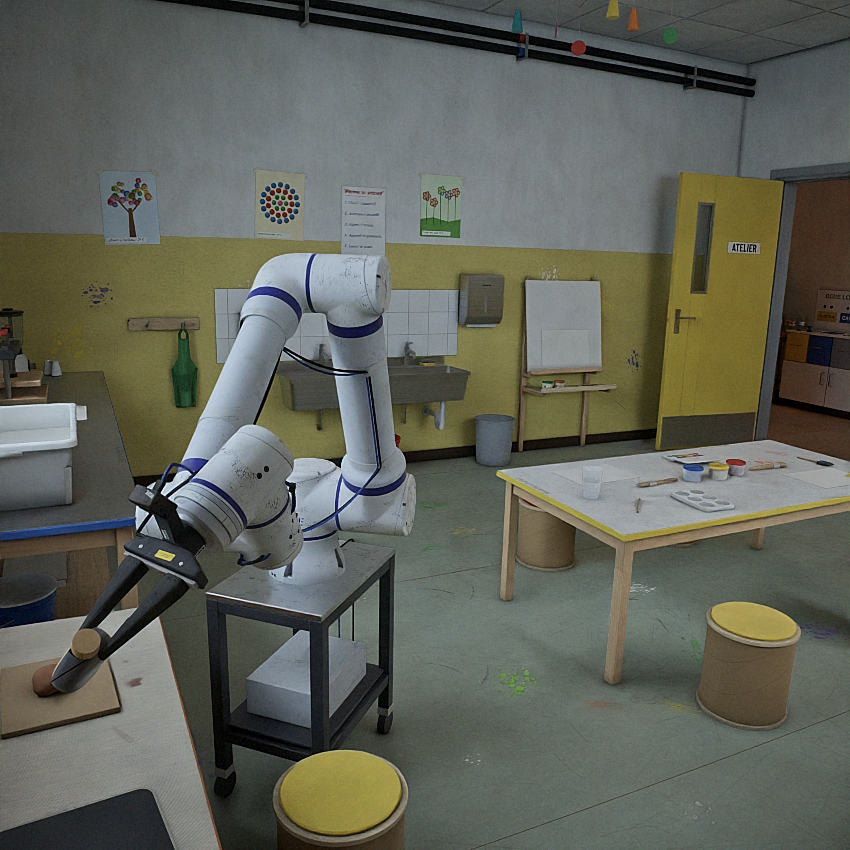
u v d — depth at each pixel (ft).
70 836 3.467
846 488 9.526
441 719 7.555
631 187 18.270
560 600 10.324
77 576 8.967
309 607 5.719
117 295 13.832
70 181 13.094
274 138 14.438
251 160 14.344
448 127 15.915
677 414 18.790
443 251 16.480
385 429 5.538
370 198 15.509
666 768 6.859
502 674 8.417
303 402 14.518
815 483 9.707
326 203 15.149
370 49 14.853
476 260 16.874
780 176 18.416
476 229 16.714
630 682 8.303
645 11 15.263
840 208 24.588
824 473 10.186
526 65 16.379
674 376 18.504
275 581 6.163
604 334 18.858
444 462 17.288
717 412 19.203
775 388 26.063
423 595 10.383
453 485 15.531
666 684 8.273
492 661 8.694
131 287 13.907
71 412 7.324
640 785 6.624
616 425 19.660
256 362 4.385
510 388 17.993
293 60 14.271
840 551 12.321
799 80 17.721
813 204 25.498
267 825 6.043
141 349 14.219
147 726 4.349
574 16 15.751
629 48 17.411
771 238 18.581
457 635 9.287
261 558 3.701
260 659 8.601
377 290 4.726
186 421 14.875
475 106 16.075
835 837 5.997
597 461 10.570
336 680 6.384
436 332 16.805
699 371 18.727
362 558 6.690
